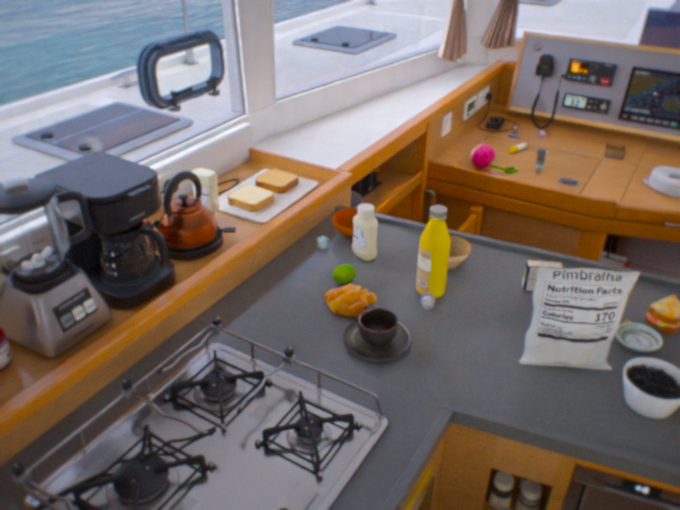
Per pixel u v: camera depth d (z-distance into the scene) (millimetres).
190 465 1072
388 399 1219
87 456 1087
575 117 2833
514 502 1350
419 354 1333
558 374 1283
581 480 1142
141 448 1058
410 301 1496
